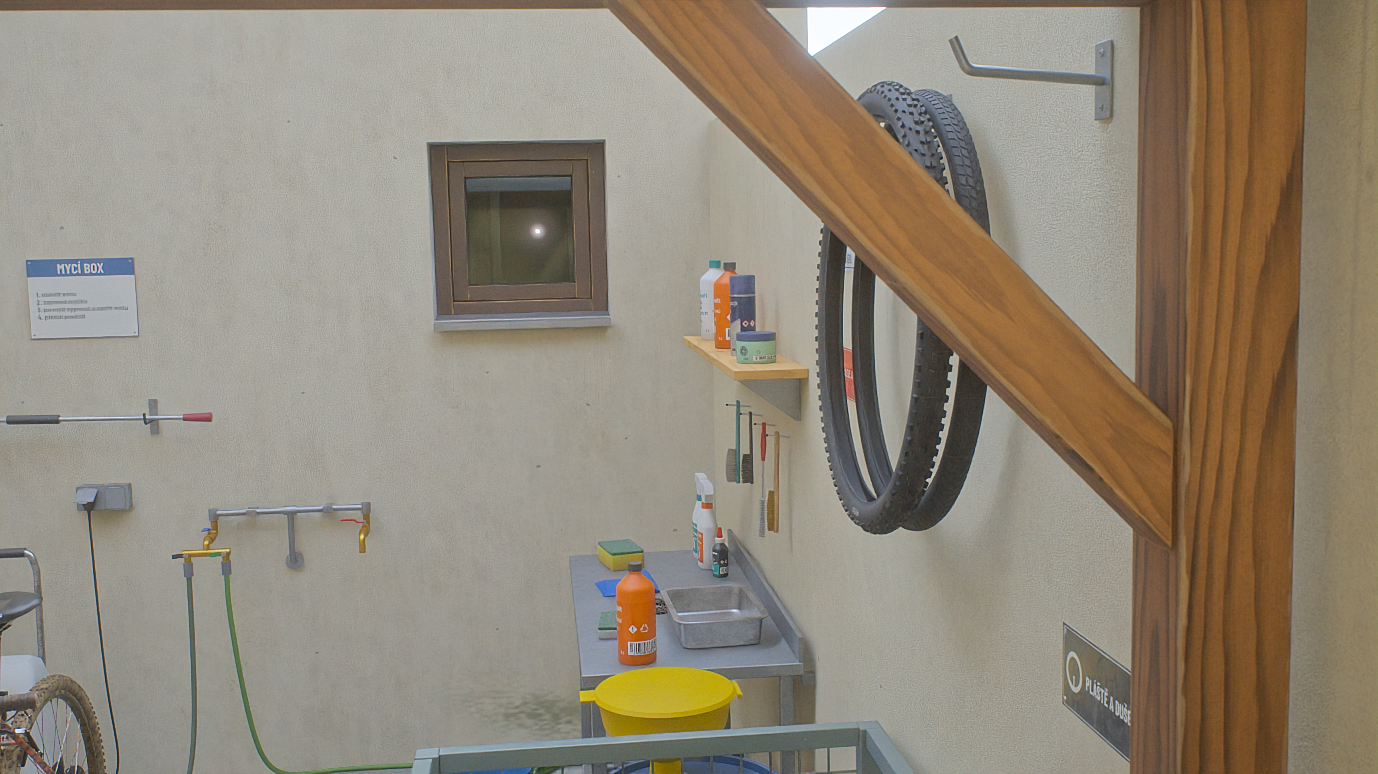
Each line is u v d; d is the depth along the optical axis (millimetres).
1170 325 1033
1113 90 1414
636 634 3075
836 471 2145
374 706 4735
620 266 4674
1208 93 991
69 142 4425
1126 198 1392
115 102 4429
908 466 1757
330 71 4496
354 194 4546
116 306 4492
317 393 4601
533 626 4770
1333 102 1027
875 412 2264
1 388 4481
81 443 4529
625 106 4619
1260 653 1042
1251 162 1000
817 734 2365
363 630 4703
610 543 4065
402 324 4609
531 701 4798
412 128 4546
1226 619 1036
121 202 4463
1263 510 1030
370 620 4702
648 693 2720
